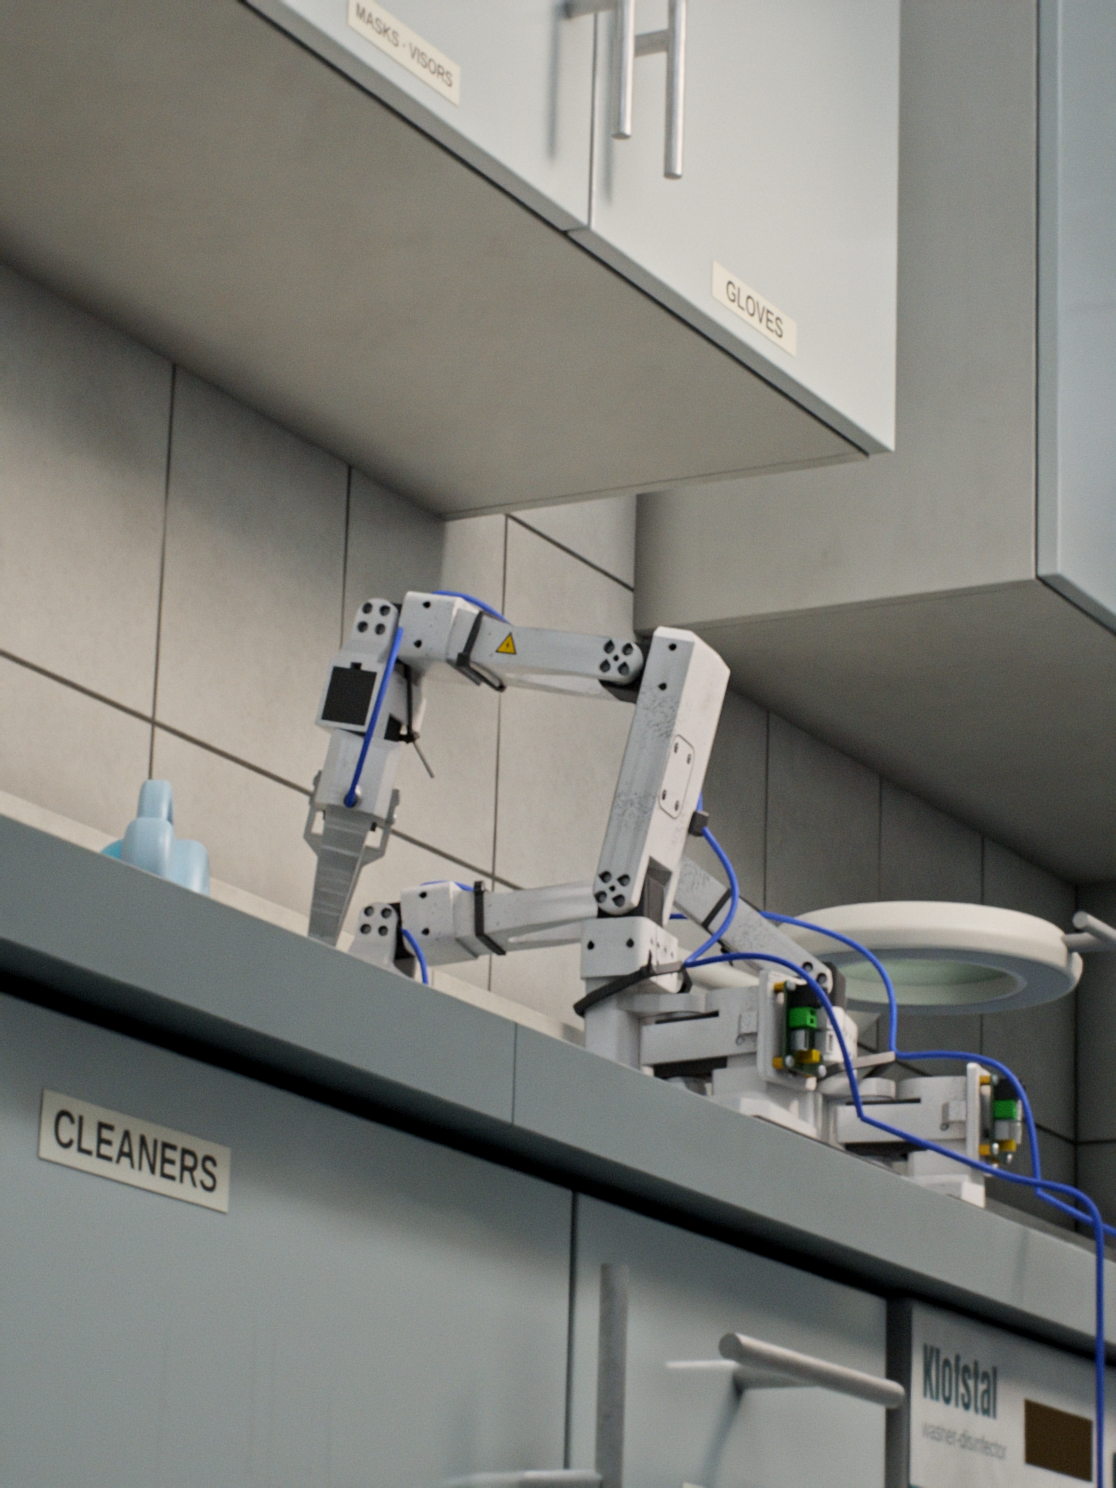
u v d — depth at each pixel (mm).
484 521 2937
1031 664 3159
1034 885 3717
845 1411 1909
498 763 2920
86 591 2515
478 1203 1648
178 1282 1467
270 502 2701
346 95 2239
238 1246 1501
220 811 2615
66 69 2219
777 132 2633
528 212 2382
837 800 3386
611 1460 1640
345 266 2463
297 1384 1525
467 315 2530
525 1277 1673
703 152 2540
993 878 3641
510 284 2482
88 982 1415
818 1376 1800
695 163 2529
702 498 3110
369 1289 1573
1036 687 3215
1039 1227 3533
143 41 2184
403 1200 1600
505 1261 1661
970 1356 2027
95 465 2536
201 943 1460
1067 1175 3716
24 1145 1398
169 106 2259
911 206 3088
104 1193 1434
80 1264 1418
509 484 2814
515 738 2944
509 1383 1654
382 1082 1559
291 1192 1534
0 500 2450
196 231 2420
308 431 2729
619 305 2508
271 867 2659
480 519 2933
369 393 2660
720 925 2342
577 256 2438
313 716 2720
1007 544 2984
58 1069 1418
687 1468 1774
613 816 2151
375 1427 1567
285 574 2708
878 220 2753
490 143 2313
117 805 2521
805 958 2326
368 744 2149
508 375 2623
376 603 2228
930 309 3059
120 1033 1452
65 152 2320
